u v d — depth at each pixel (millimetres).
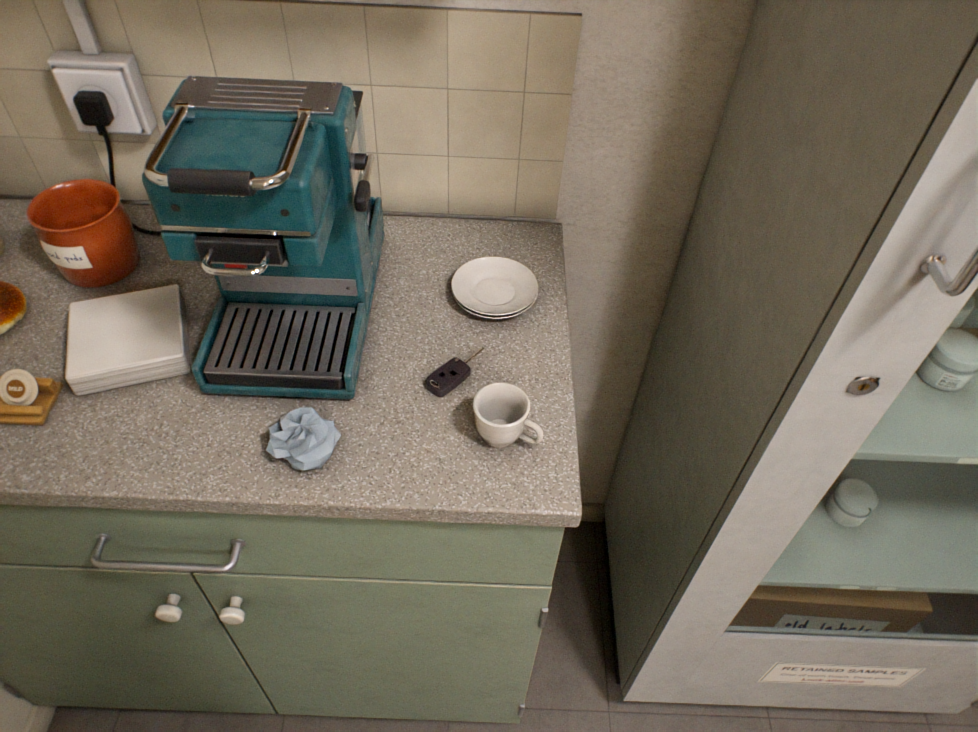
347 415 843
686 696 1388
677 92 951
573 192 1073
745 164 863
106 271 951
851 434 747
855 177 604
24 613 1039
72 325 874
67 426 820
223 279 870
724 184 936
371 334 929
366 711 1352
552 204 1079
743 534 910
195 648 1127
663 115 976
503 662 1137
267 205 660
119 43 913
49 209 950
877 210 568
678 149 1014
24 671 1231
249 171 615
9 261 997
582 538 1749
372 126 990
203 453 803
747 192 853
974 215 539
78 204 978
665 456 1171
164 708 1372
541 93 948
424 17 878
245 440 816
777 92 776
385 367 894
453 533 831
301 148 676
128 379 851
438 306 967
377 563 894
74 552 893
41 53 925
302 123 675
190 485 776
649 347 1321
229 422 831
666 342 1195
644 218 1105
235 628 1061
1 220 1053
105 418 829
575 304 1244
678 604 1073
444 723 1467
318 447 780
